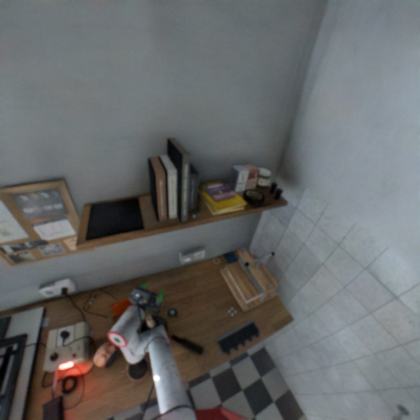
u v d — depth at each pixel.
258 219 1.249
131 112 0.521
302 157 0.831
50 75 0.363
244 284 1.007
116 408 0.546
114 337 0.505
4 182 0.447
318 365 0.895
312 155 0.775
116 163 0.603
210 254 1.255
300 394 1.070
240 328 0.883
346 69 0.538
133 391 0.603
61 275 0.780
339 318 0.752
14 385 0.498
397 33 0.381
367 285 0.619
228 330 0.879
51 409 0.480
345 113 0.589
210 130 0.690
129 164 0.629
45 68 0.349
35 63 0.333
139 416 0.961
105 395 0.572
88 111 0.460
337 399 0.780
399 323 0.513
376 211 0.560
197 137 0.686
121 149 0.581
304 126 0.776
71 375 0.591
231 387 1.180
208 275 1.160
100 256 0.828
